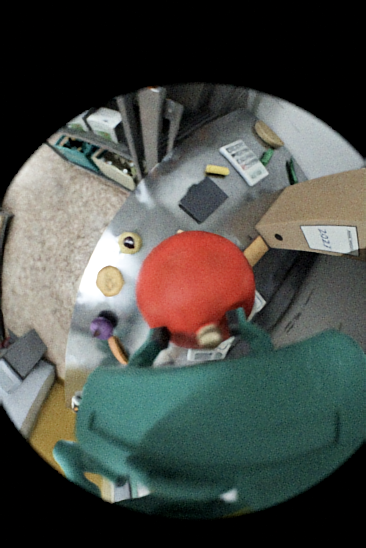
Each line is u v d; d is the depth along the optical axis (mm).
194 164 248
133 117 113
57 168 440
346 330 225
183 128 232
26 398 486
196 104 189
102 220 846
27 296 782
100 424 51
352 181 91
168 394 58
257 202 329
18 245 558
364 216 78
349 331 216
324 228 165
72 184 597
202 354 465
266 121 177
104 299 330
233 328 95
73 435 756
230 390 51
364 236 96
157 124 135
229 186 294
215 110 190
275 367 50
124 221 271
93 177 647
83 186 651
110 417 54
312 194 195
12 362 459
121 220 268
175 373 67
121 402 60
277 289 479
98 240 902
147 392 62
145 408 55
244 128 200
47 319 960
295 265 450
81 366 386
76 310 313
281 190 324
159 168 234
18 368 508
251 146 239
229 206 319
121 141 245
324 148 141
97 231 869
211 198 285
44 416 643
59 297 945
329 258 345
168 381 65
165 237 315
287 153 257
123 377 75
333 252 189
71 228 771
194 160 242
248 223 351
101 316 345
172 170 244
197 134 201
